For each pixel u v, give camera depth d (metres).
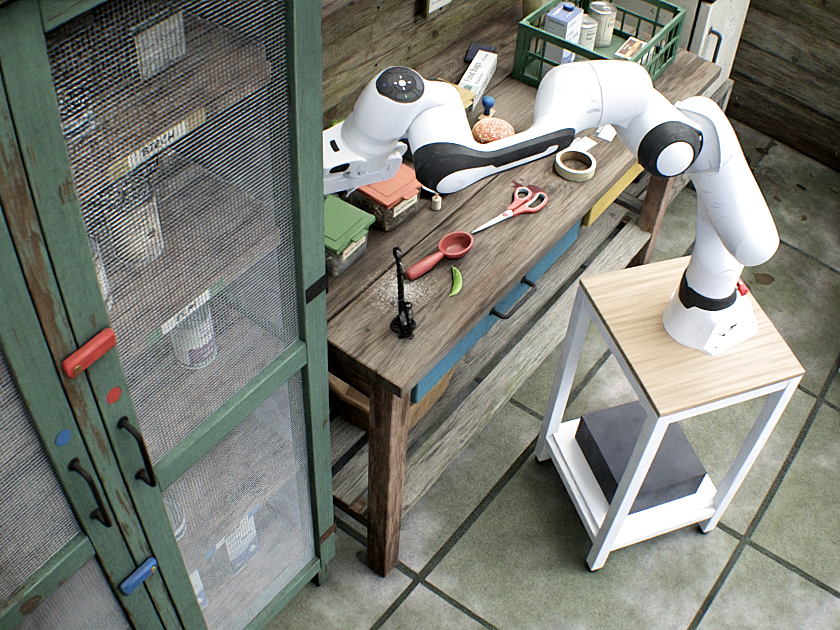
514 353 2.535
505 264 1.876
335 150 1.409
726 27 2.732
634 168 2.302
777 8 3.410
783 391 1.960
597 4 2.436
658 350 1.940
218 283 1.278
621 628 2.241
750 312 1.949
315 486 1.879
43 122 0.852
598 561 2.300
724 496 2.283
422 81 1.337
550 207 2.006
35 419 1.055
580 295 2.089
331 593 2.275
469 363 2.502
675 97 2.349
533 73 2.363
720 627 2.244
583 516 2.322
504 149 1.380
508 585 2.317
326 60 2.089
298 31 1.118
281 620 2.213
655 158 1.470
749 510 2.497
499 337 2.571
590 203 2.042
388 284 1.820
